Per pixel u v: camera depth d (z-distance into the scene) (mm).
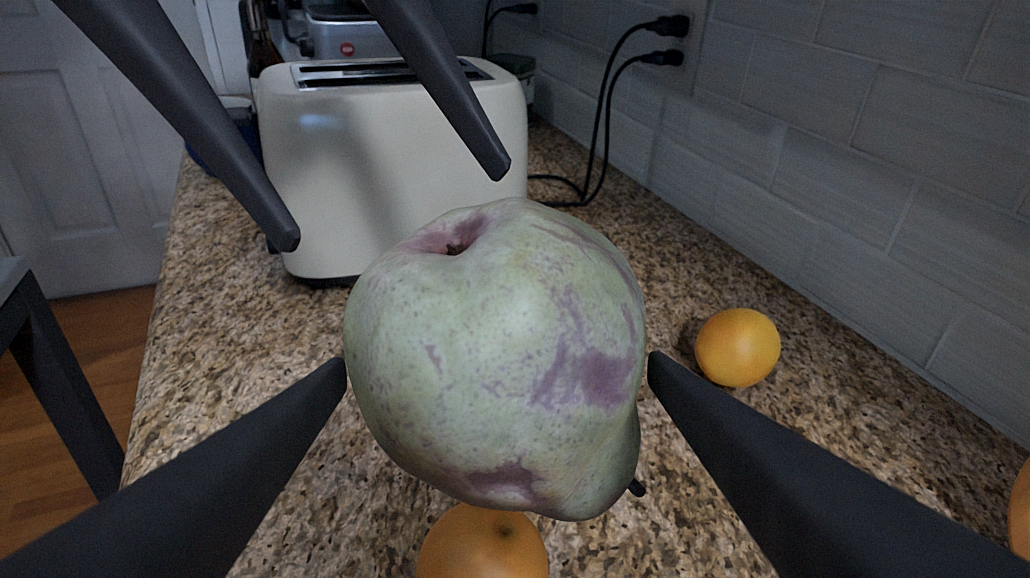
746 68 635
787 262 632
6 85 1700
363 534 352
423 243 137
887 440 440
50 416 674
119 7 119
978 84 428
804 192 593
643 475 401
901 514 65
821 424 451
